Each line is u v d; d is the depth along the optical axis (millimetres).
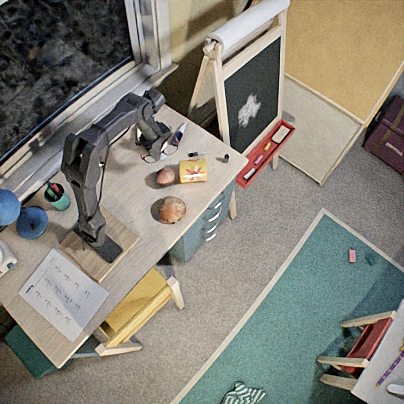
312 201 2043
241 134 1479
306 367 1590
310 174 2085
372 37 1327
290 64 1563
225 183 1244
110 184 1221
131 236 1117
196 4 1283
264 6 1064
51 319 985
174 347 1625
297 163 2098
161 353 1606
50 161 1173
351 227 1974
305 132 1826
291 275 1822
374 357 1169
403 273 1841
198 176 1183
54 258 1080
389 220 2007
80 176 772
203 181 1244
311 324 1698
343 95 1486
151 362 1582
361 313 1728
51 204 1107
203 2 1311
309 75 1535
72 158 771
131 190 1214
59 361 926
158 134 1018
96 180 816
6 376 1467
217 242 1898
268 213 1993
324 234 1941
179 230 1153
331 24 1398
